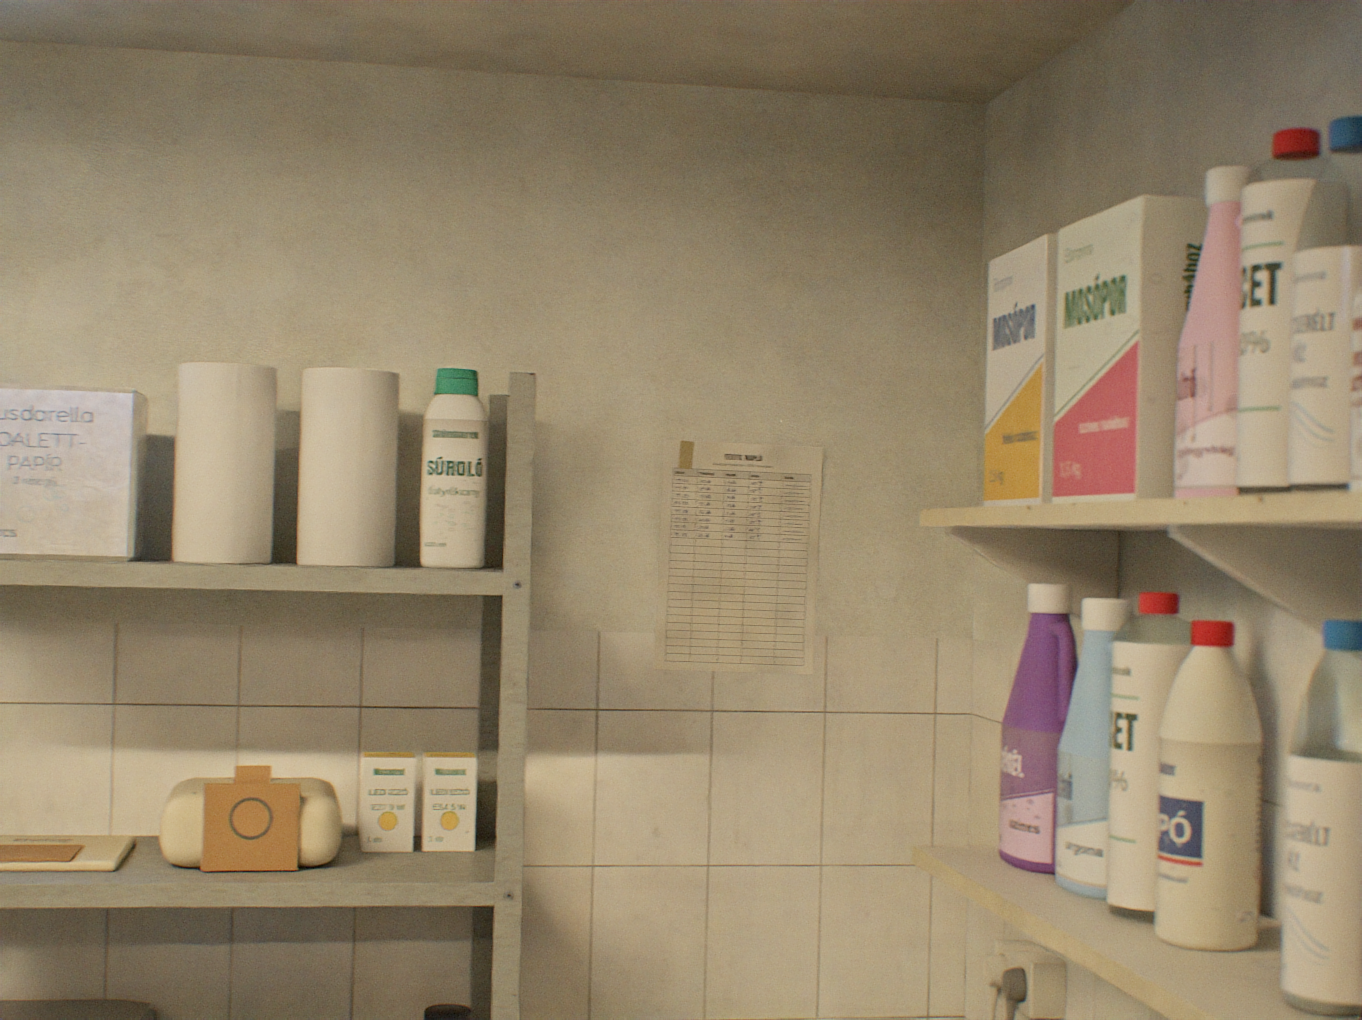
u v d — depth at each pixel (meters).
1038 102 2.359
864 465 2.528
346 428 2.197
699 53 2.334
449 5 2.151
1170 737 1.568
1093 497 1.725
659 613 2.481
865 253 2.532
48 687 2.357
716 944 2.489
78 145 2.370
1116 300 1.688
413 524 2.432
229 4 2.171
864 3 2.101
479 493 2.256
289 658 2.405
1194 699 1.559
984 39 2.236
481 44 2.318
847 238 2.528
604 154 2.477
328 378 2.199
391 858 2.243
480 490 2.257
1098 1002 2.090
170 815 2.123
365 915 2.416
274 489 2.404
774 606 2.506
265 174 2.407
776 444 2.509
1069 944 1.594
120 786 2.370
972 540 2.038
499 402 2.444
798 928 2.507
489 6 2.151
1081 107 2.216
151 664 2.377
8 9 2.216
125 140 2.379
